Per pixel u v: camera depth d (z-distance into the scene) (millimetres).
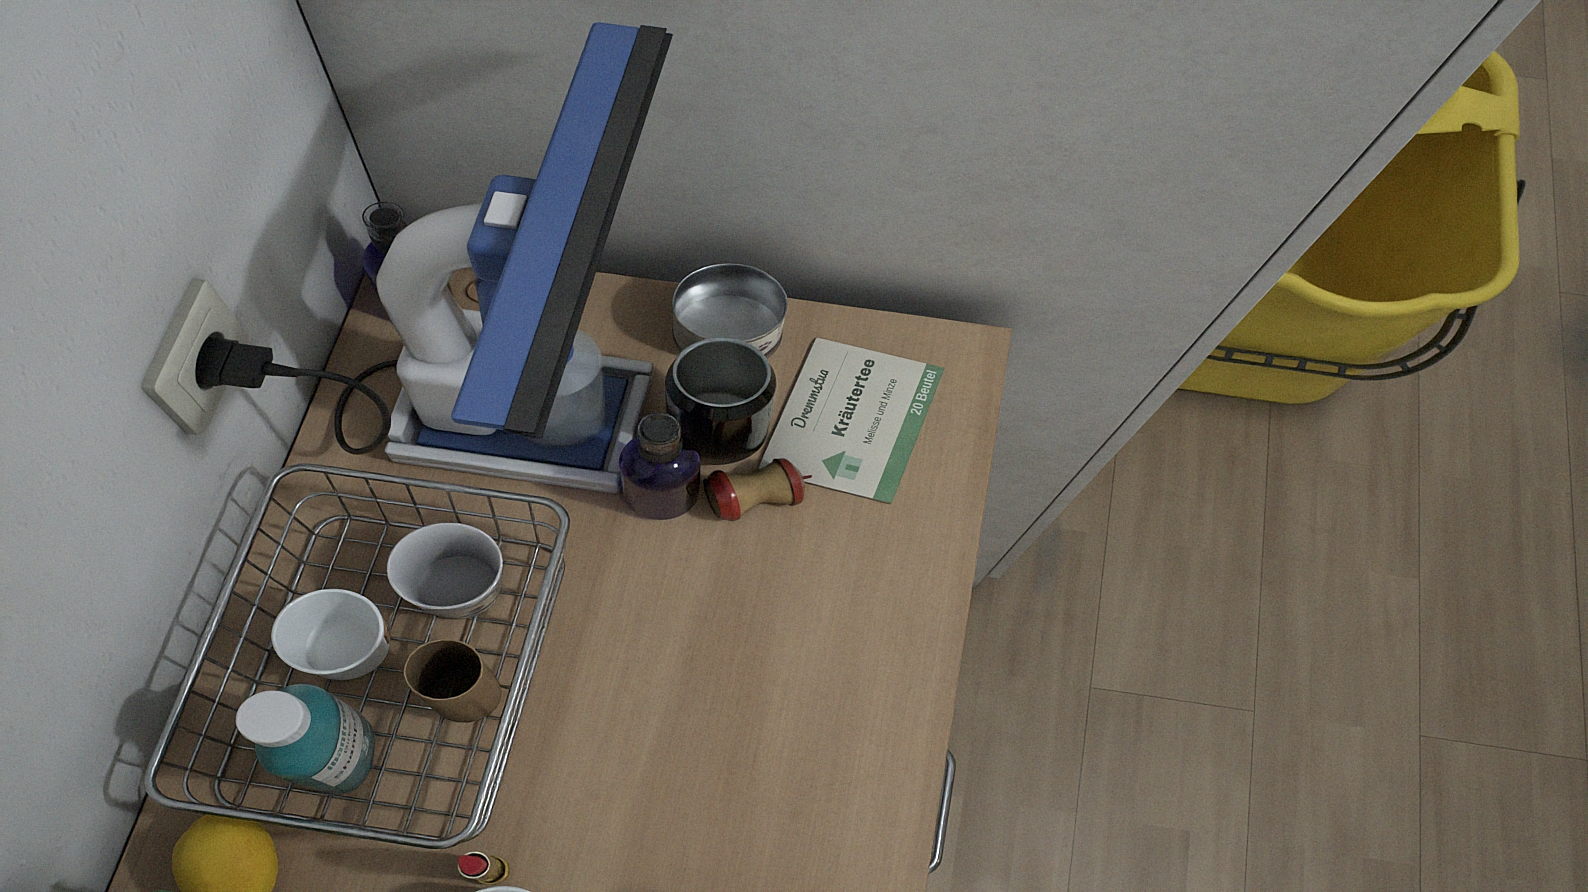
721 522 964
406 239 737
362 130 951
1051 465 1369
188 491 832
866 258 1019
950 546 960
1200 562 1876
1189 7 711
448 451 956
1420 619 1846
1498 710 1792
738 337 1032
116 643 783
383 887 848
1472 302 1591
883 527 965
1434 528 1908
